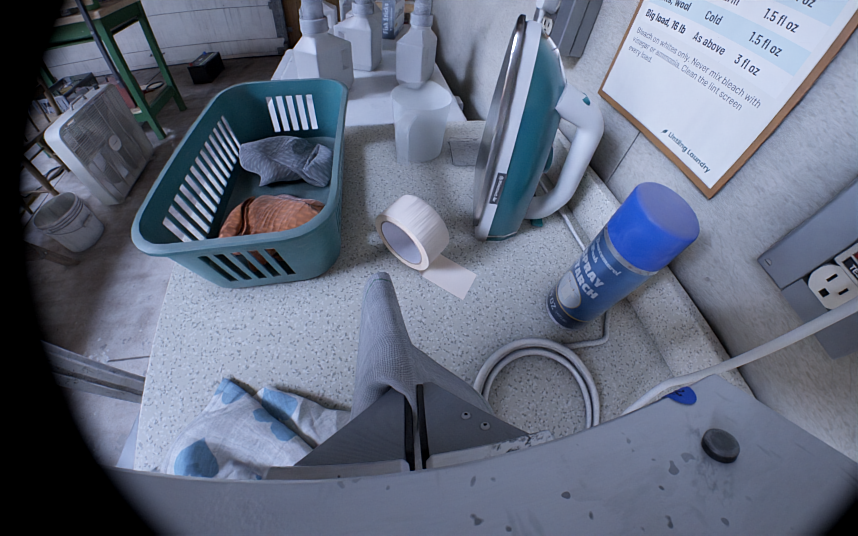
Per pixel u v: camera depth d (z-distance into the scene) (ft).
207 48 6.862
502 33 2.142
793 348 0.634
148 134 4.524
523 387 0.854
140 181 3.747
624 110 1.155
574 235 1.375
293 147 1.186
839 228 0.440
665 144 0.994
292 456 0.516
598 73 1.308
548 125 0.931
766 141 0.690
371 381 0.234
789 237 0.548
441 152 1.608
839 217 0.439
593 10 1.199
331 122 1.387
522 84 0.817
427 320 0.945
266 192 1.122
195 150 0.825
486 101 2.617
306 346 0.777
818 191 0.571
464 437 0.189
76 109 2.407
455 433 0.193
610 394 0.883
